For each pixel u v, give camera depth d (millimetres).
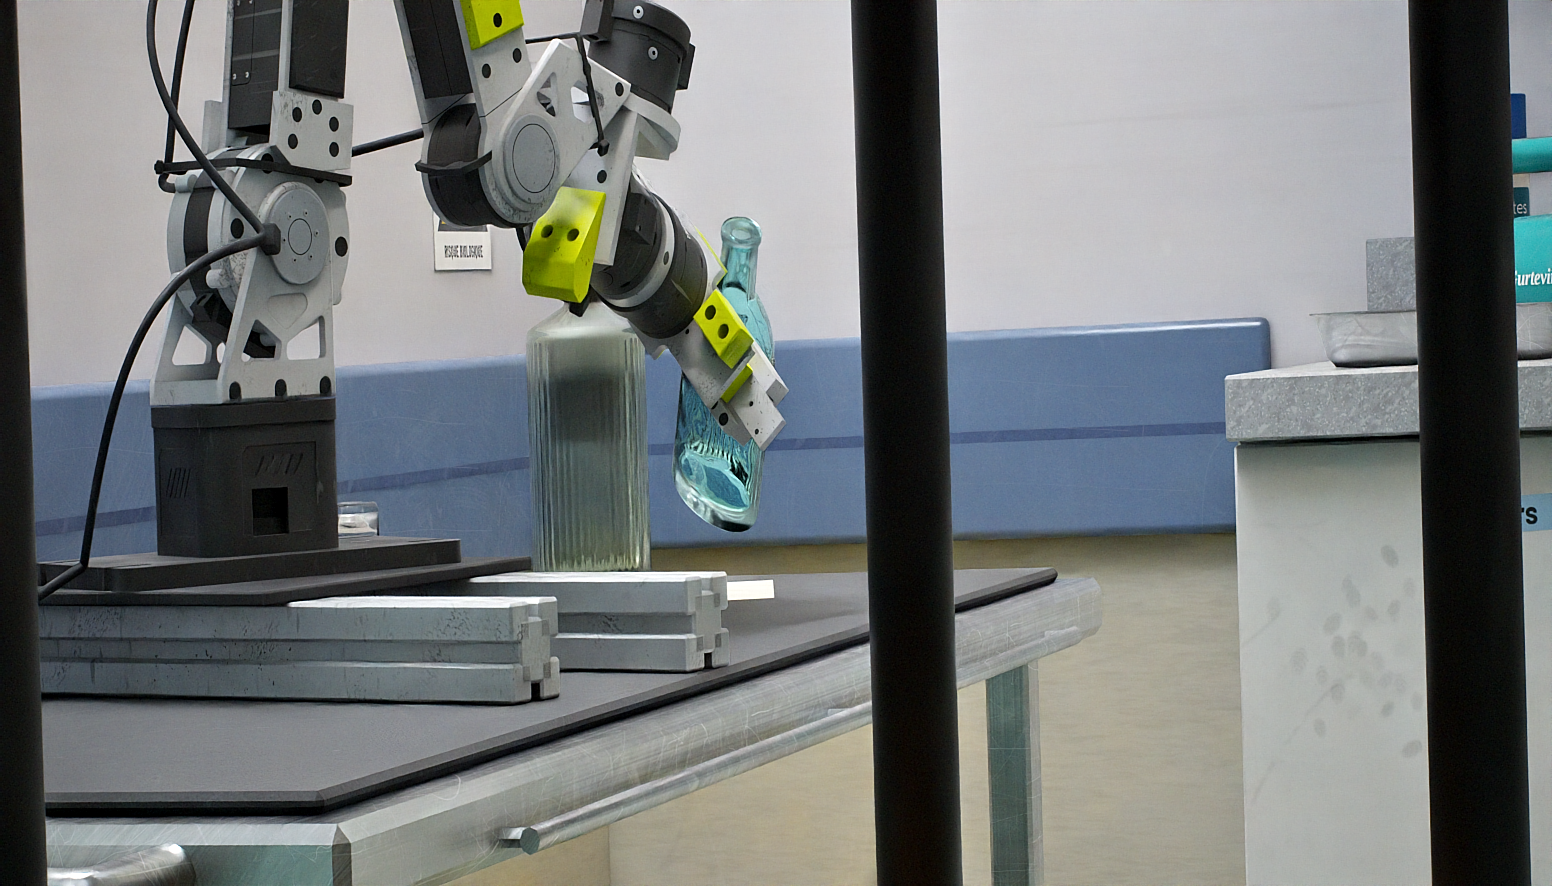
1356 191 3368
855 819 3542
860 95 1301
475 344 3356
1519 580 1141
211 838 1574
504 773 1719
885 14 1294
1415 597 2777
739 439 2374
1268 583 2813
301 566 2079
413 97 3243
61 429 2630
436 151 2240
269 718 1907
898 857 1301
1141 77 3430
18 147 762
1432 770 1147
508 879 3398
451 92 2225
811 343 3521
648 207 2274
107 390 2694
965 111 3486
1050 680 3475
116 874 1518
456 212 2244
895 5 1293
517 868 3418
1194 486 3403
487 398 3323
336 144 2126
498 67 2211
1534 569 2748
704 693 2026
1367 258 3348
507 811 1709
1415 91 1142
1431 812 1149
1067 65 3453
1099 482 3432
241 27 2150
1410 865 2784
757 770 3573
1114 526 3429
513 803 1716
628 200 2267
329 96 2132
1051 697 3476
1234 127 3403
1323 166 3377
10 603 756
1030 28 3463
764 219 3555
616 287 2306
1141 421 3417
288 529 2100
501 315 3411
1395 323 2822
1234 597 3416
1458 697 1137
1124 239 3440
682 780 1857
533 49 3494
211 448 2079
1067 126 3454
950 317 3497
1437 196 1135
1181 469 3406
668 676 2023
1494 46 1133
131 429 2723
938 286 1302
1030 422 3452
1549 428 2723
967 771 3505
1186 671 3433
